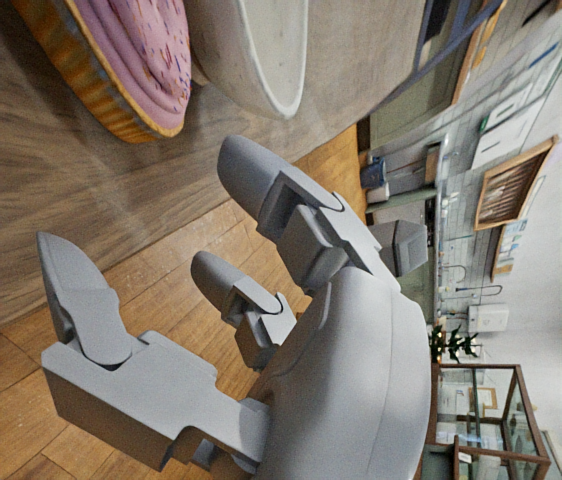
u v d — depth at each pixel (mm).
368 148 3580
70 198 163
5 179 145
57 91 166
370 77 696
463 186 3901
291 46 247
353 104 610
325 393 67
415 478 1281
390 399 69
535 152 3485
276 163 116
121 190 186
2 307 140
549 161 3558
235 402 80
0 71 153
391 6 754
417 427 70
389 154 3885
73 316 74
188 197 234
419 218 3796
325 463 63
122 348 75
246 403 86
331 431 65
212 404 77
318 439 64
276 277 1964
